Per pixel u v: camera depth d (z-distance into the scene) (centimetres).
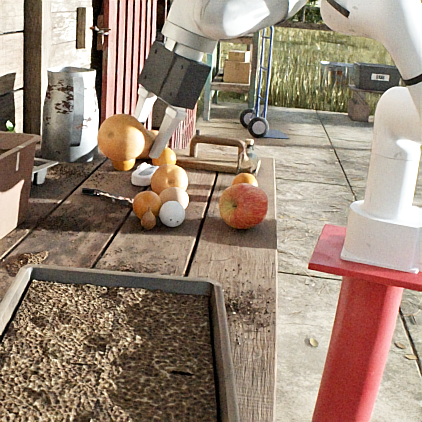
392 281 91.8
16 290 70.2
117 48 243.9
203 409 50.9
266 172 138.6
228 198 102.2
